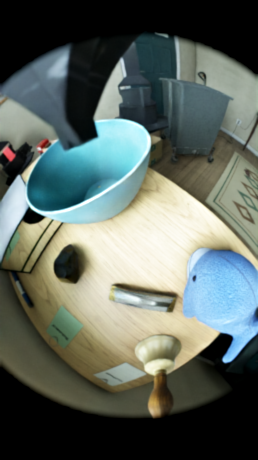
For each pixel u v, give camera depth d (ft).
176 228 0.678
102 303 0.585
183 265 0.609
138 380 0.341
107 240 0.700
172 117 2.629
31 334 0.445
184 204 0.720
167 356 0.329
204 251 0.466
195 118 2.169
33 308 0.581
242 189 3.300
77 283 0.633
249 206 3.064
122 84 0.621
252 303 0.188
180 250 0.637
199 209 0.699
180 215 0.700
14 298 0.590
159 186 0.779
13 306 0.513
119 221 0.729
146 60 1.245
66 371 0.329
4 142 0.722
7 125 0.913
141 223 0.711
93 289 0.615
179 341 0.449
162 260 0.632
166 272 0.609
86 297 0.602
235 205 3.148
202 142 2.965
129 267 0.639
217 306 0.262
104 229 0.724
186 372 0.906
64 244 0.722
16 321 0.421
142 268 0.630
